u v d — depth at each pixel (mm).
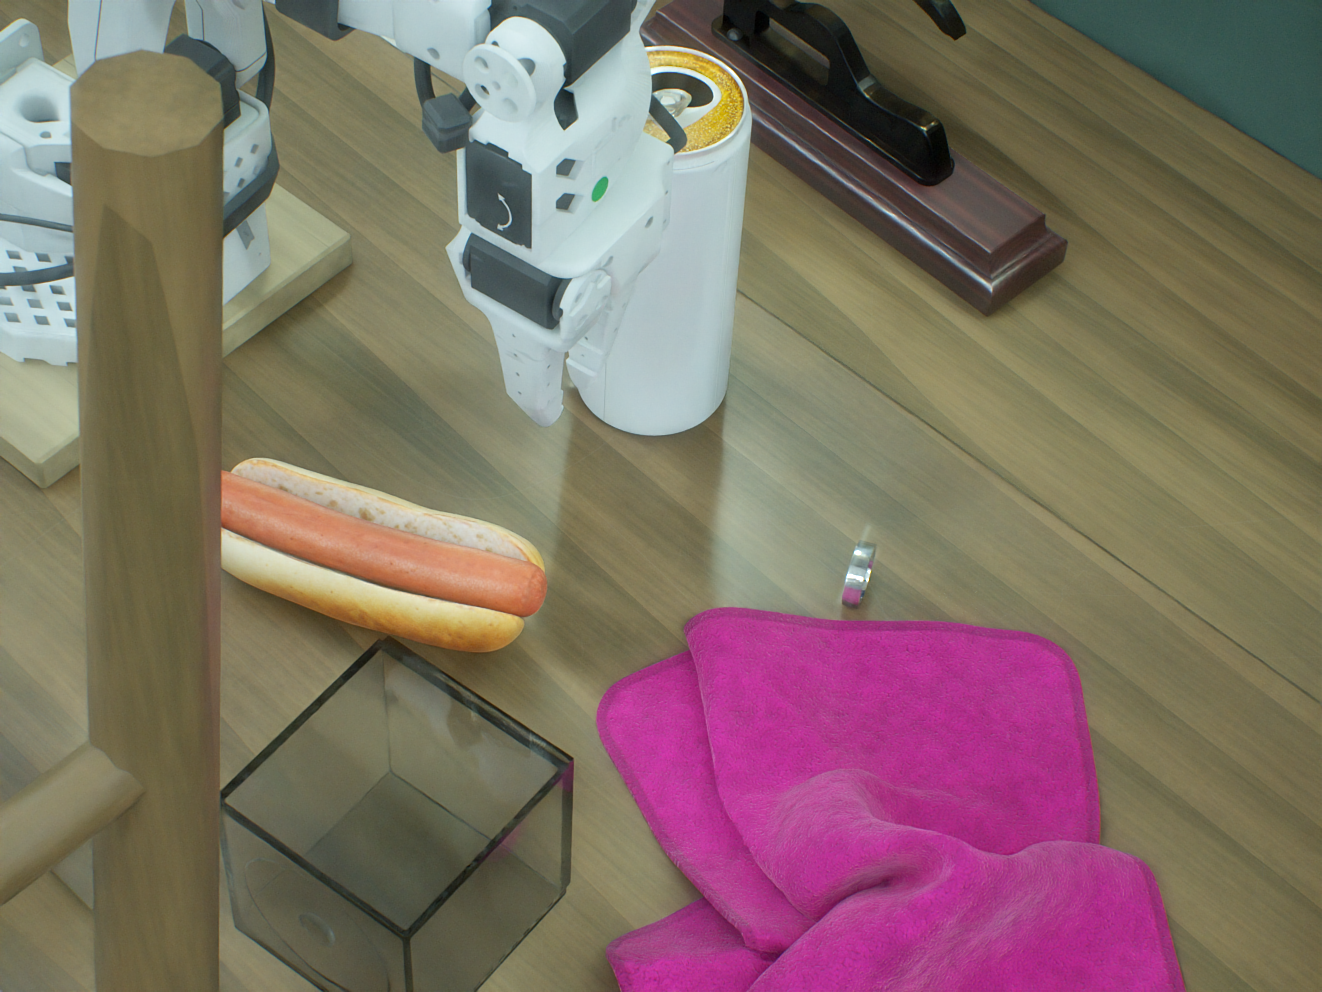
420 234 1046
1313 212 1487
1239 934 861
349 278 1030
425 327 1015
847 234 1462
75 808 563
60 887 824
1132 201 1487
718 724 887
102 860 606
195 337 468
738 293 1033
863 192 1455
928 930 809
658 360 947
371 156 1073
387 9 754
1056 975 845
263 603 930
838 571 948
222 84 893
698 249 907
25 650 914
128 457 488
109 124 432
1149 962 850
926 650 923
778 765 887
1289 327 1430
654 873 867
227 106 902
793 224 1466
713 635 906
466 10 732
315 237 1019
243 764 888
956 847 811
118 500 498
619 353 949
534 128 744
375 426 983
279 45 1113
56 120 970
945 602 941
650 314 929
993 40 1568
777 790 881
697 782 887
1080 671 925
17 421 956
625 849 872
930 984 828
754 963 836
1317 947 859
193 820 590
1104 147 1514
